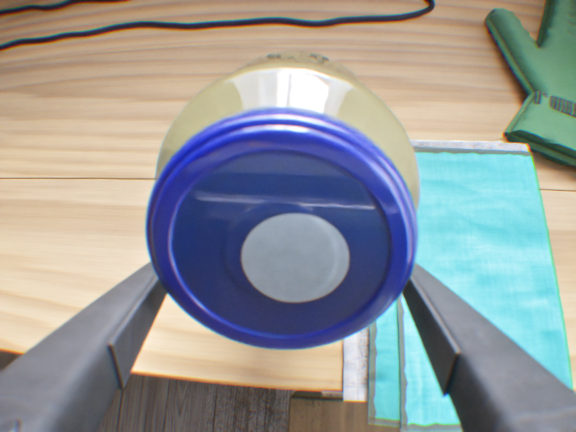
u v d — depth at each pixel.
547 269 0.224
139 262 0.268
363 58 0.329
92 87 0.341
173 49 0.351
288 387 0.230
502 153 0.260
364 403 0.363
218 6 0.372
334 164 0.078
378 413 0.207
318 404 0.366
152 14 0.377
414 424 0.199
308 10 0.359
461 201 0.248
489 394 0.066
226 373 0.235
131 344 0.088
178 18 0.370
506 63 0.317
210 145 0.077
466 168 0.257
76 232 0.282
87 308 0.090
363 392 0.220
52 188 0.300
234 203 0.083
